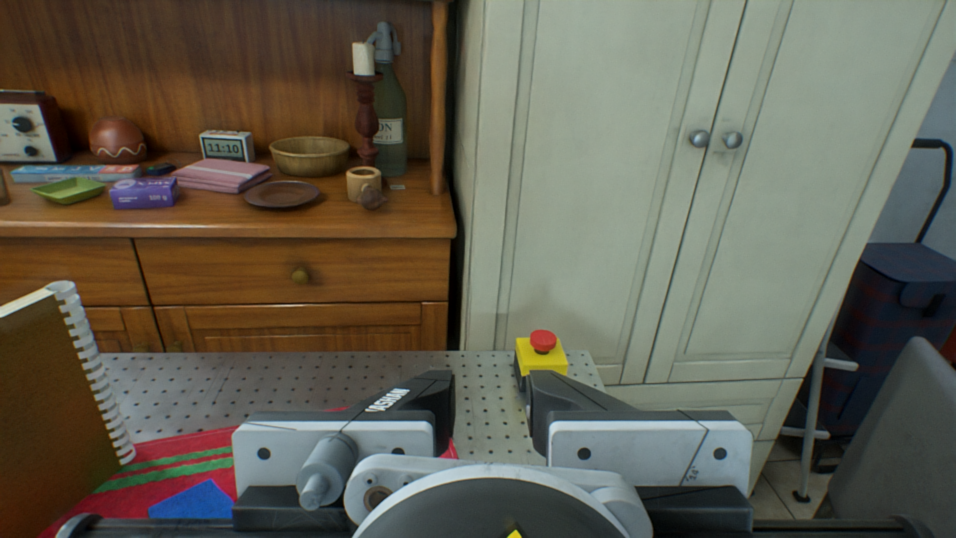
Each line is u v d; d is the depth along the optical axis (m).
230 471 0.630
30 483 0.526
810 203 0.994
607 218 0.953
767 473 1.613
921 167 1.566
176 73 1.174
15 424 0.500
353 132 1.287
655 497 0.109
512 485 0.083
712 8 0.797
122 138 1.115
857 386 1.484
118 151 1.116
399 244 1.010
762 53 0.841
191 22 1.130
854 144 0.945
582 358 0.875
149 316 1.016
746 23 0.815
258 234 0.941
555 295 1.021
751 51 0.837
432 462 0.098
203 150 1.185
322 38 1.178
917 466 0.886
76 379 0.547
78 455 0.568
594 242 0.974
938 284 1.332
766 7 0.807
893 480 0.942
